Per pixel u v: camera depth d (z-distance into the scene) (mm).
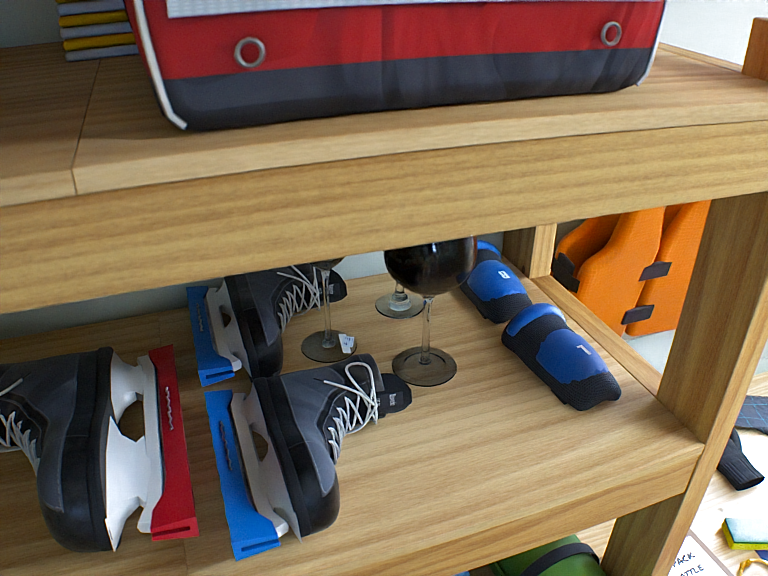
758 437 1331
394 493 615
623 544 840
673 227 1028
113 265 348
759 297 568
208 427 693
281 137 351
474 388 754
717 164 466
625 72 432
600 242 1063
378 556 557
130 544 555
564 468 641
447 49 376
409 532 574
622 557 846
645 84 481
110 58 575
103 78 498
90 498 480
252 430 653
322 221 379
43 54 613
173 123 352
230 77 338
